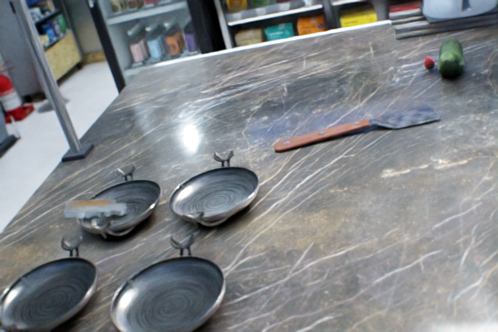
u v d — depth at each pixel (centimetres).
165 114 135.4
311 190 88.6
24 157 379.5
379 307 62.7
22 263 89.5
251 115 121.8
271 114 119.7
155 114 137.1
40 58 114.1
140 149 119.8
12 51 475.8
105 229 86.4
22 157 380.5
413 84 116.2
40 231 97.9
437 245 69.6
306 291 68.1
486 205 74.2
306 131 108.2
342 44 151.6
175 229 87.9
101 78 514.5
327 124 108.7
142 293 72.7
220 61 164.3
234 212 83.3
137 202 96.1
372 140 98.5
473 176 81.1
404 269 67.2
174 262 75.2
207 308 67.3
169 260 75.2
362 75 127.6
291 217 83.2
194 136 119.0
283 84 134.3
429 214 75.7
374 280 66.9
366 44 146.9
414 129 98.4
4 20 462.0
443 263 66.4
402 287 64.6
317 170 93.8
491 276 62.3
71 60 547.0
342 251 73.3
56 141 391.8
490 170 81.3
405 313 60.9
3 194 331.8
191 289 71.6
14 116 458.4
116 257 84.7
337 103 116.6
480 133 91.6
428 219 74.7
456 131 94.2
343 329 61.1
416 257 68.6
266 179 95.2
